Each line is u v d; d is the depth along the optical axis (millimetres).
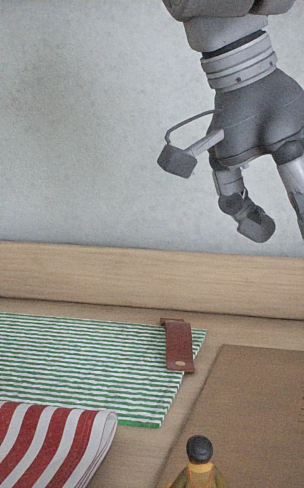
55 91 981
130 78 951
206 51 626
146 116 958
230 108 632
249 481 595
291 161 616
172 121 951
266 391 744
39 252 1003
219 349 855
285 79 634
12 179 1027
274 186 937
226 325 925
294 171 617
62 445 631
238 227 703
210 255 946
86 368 802
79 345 862
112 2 935
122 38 942
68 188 1009
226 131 631
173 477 602
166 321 865
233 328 915
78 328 913
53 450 627
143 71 945
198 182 961
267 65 626
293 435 662
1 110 1007
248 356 826
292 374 780
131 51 943
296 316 933
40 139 1002
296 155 616
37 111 994
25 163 1016
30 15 965
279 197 939
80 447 626
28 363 817
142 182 980
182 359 811
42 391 752
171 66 935
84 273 994
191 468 476
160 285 970
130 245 1005
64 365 810
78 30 954
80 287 1000
